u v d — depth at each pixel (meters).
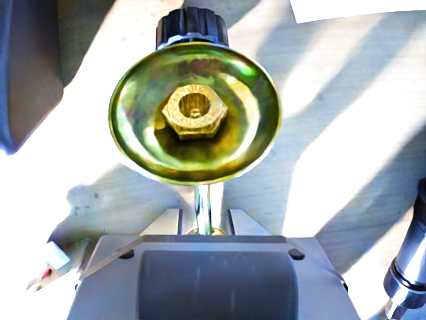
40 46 0.152
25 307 0.292
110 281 0.129
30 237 0.252
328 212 0.231
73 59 0.185
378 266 0.254
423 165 0.208
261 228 0.202
